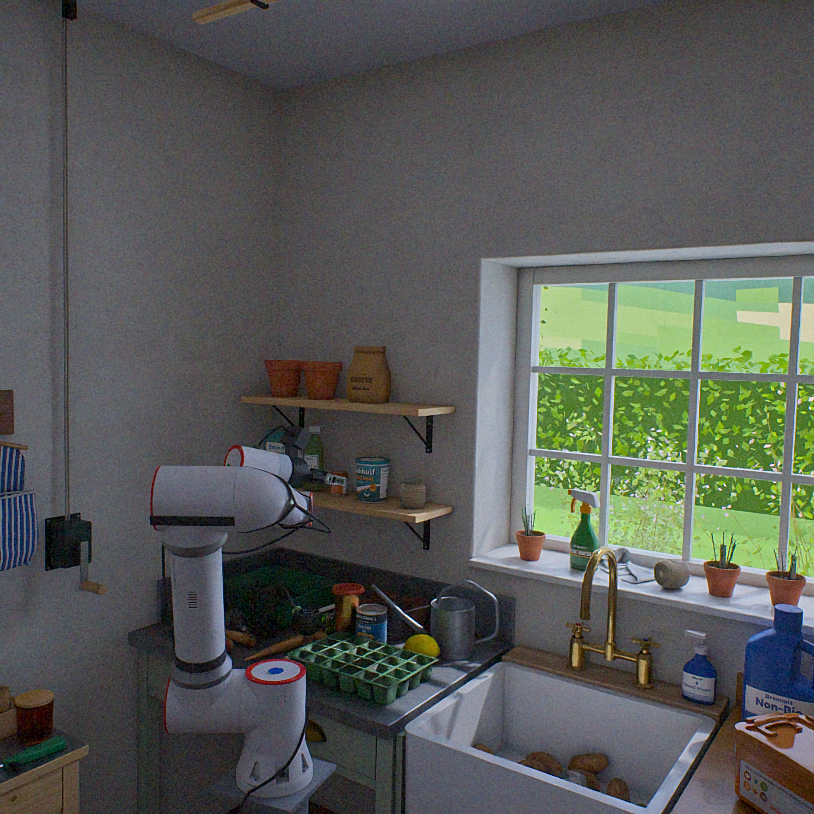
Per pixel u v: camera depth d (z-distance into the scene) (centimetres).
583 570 217.7
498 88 218.5
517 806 156.1
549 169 210.9
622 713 190.7
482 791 160.6
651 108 194.8
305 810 150.5
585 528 217.7
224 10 136.3
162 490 132.4
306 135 259.0
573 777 187.3
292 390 252.5
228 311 250.6
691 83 189.1
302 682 148.7
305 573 257.2
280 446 254.5
